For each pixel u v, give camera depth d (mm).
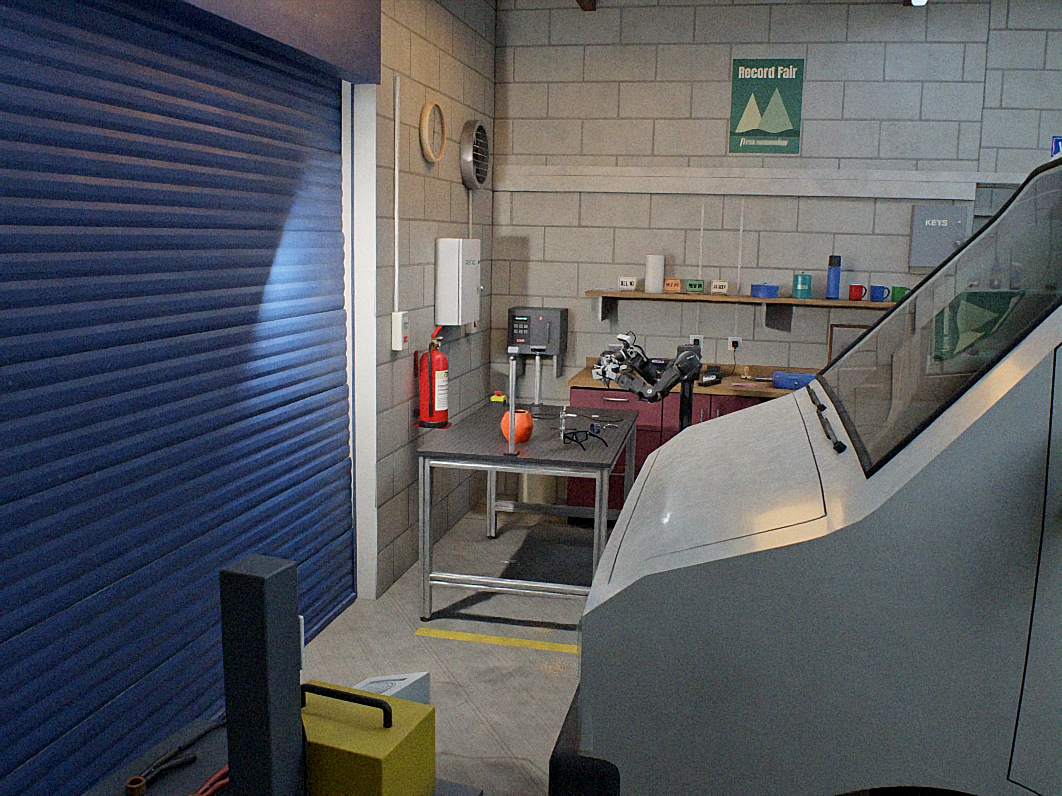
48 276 2443
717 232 5875
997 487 1645
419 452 4146
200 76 3095
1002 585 1658
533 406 5296
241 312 3424
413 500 4972
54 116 2432
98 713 2687
